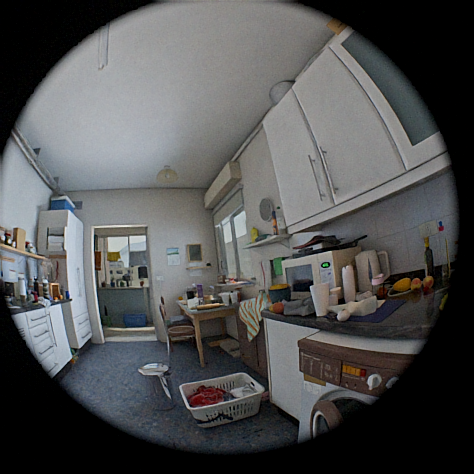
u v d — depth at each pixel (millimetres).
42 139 1634
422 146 467
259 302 1767
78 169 2551
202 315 2252
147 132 2192
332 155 956
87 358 1919
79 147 2079
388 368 305
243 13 873
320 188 1066
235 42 1168
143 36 958
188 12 825
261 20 938
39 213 2173
